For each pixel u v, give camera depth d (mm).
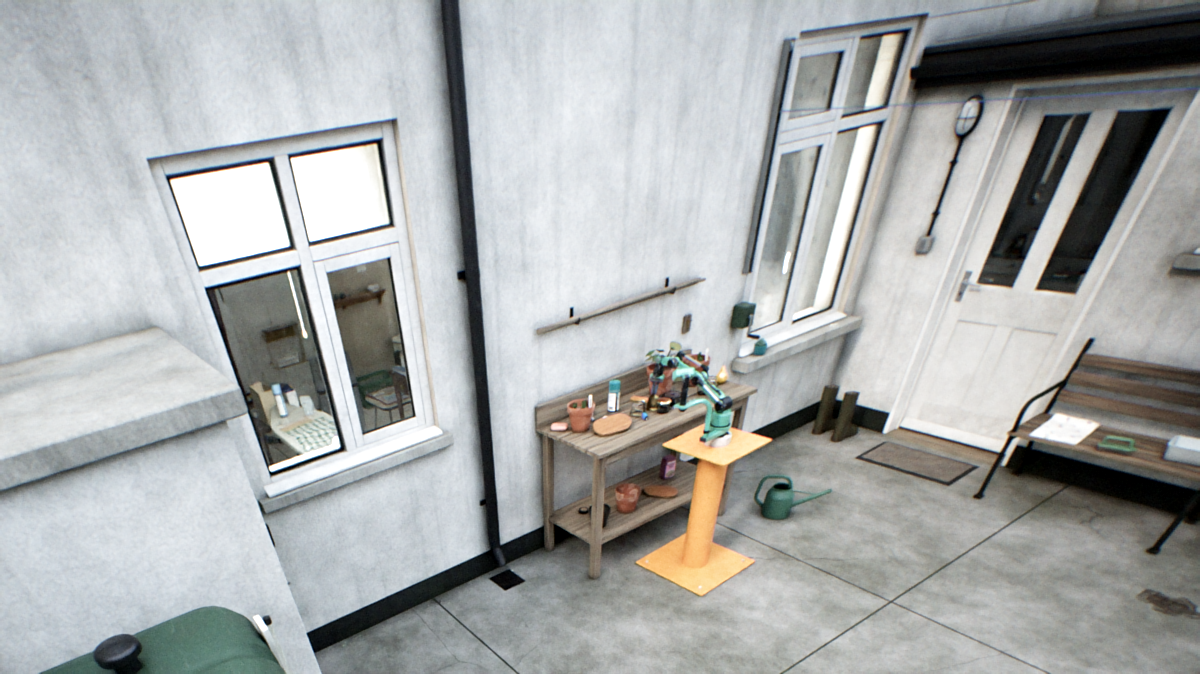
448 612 3818
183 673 1452
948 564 3606
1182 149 3098
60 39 1864
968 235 3997
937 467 4379
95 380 1893
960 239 3974
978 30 3801
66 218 2083
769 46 3114
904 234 4189
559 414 3645
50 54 1869
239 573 2043
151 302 2332
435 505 3556
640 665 3278
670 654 3313
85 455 1581
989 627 3189
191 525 1872
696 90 3034
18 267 2086
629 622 3544
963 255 4077
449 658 3494
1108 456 3456
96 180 2072
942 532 3830
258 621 1617
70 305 2211
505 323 3167
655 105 2964
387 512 3407
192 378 1788
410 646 3611
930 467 4390
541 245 3041
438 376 3128
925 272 4186
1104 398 3634
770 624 3396
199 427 1690
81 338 2279
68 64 1899
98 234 2148
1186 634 3004
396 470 3294
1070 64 3230
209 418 1691
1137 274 3405
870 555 3743
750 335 3994
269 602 2164
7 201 1988
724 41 2975
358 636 3736
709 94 3082
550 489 3868
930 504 4068
